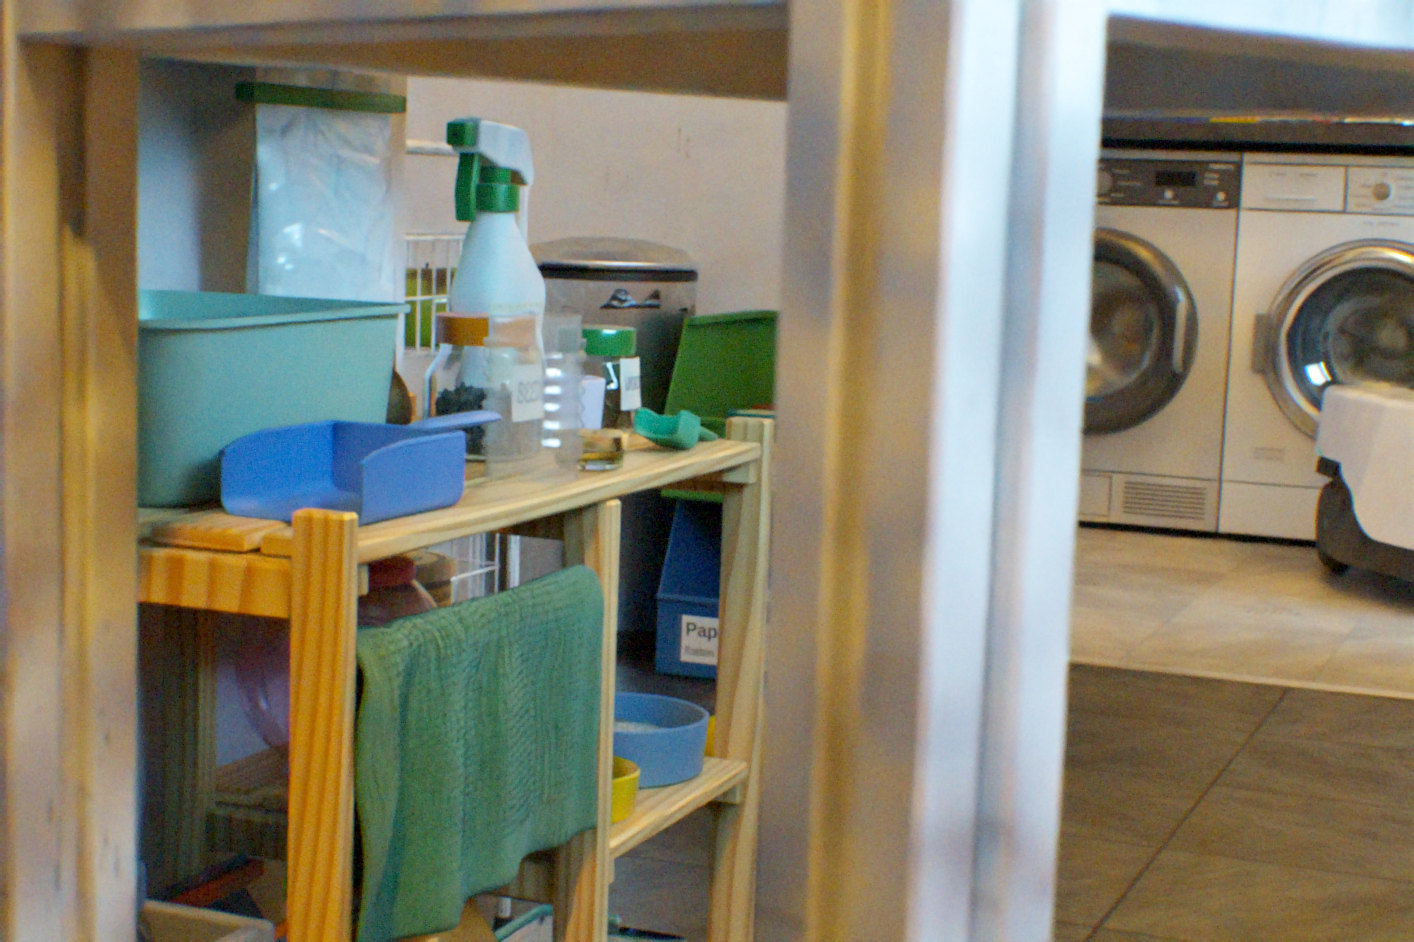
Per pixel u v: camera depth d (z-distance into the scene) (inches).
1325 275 195.39
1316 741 128.29
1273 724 132.12
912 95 15.41
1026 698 16.44
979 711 16.54
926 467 15.54
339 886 45.06
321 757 44.84
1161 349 201.83
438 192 141.85
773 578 16.66
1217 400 201.68
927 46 15.29
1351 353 213.23
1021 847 16.62
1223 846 106.67
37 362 25.04
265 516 47.26
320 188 61.15
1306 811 113.36
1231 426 201.48
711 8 16.89
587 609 54.38
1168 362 201.05
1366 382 212.81
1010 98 15.53
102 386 25.61
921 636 15.68
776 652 16.69
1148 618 164.28
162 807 61.10
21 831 25.60
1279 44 18.20
